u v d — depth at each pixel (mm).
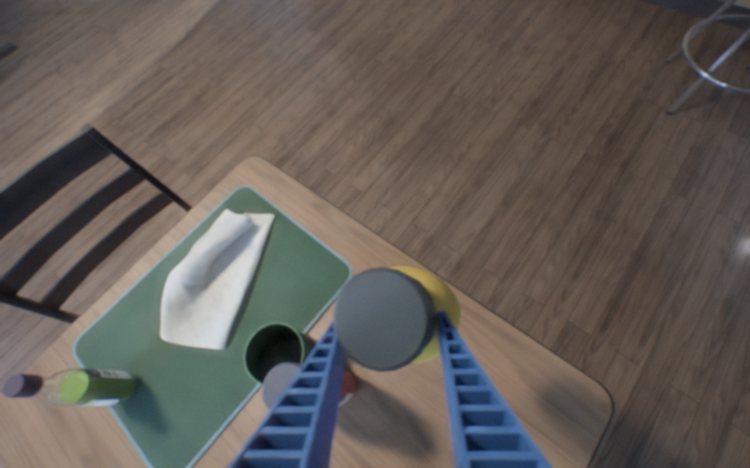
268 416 124
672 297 1212
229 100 1894
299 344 548
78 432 536
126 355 576
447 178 1523
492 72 1758
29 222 1691
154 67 2092
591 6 1879
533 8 1926
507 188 1468
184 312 585
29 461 527
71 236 793
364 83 1830
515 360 509
